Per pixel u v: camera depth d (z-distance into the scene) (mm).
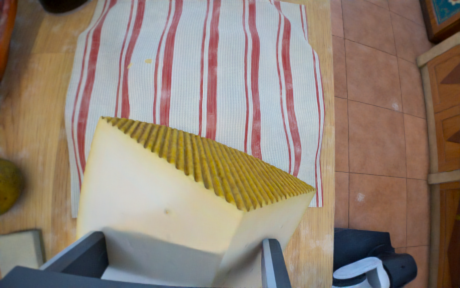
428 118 1619
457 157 1379
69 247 102
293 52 369
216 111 300
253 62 326
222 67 309
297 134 353
